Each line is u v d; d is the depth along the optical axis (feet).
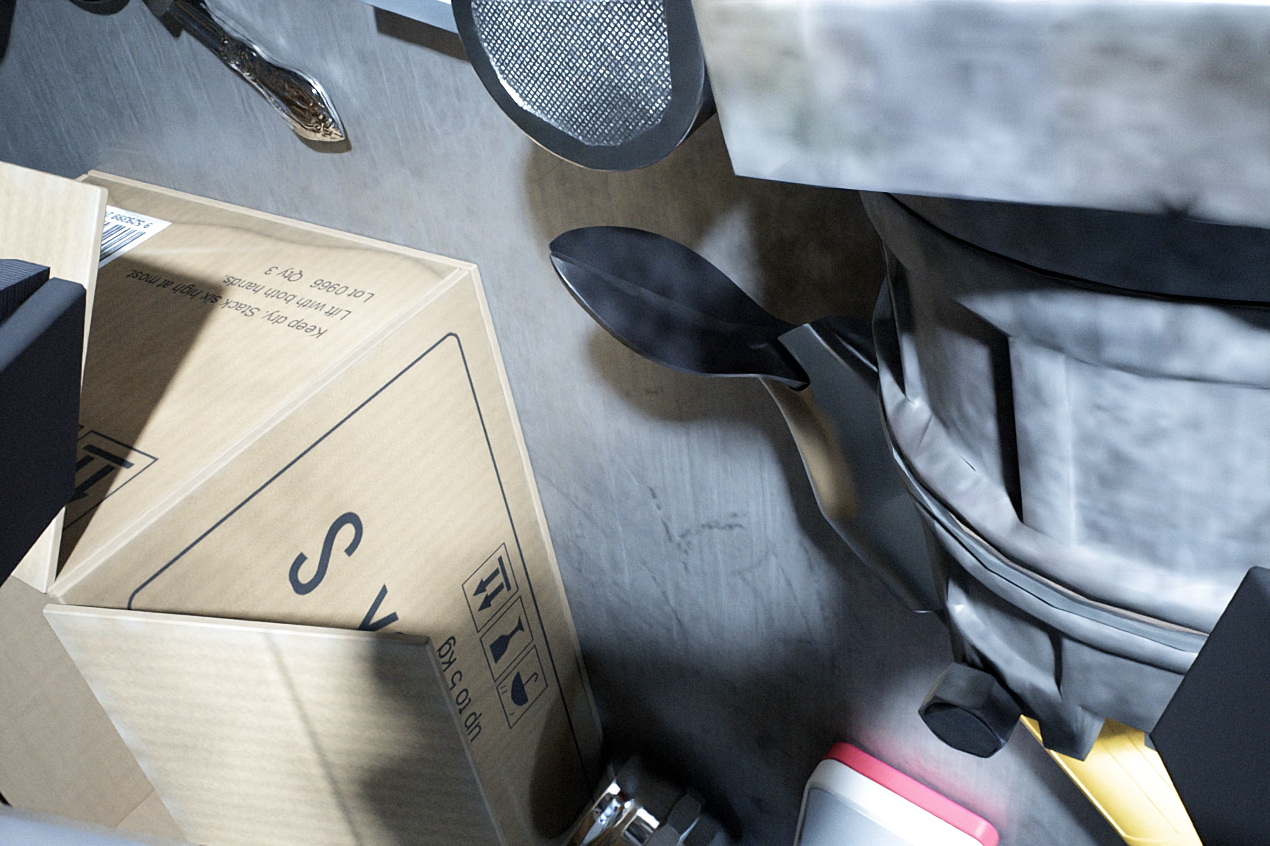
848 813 1.484
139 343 1.383
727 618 1.527
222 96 1.498
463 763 1.054
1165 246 0.433
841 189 1.055
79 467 1.217
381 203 1.440
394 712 1.031
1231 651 0.232
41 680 1.917
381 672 1.000
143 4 1.481
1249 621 0.229
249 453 1.205
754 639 1.520
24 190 1.086
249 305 1.409
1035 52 0.354
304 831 1.195
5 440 0.194
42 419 0.208
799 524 1.344
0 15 1.687
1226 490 0.498
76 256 1.047
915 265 0.546
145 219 1.628
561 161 1.230
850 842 1.520
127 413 1.278
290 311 1.384
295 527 1.278
